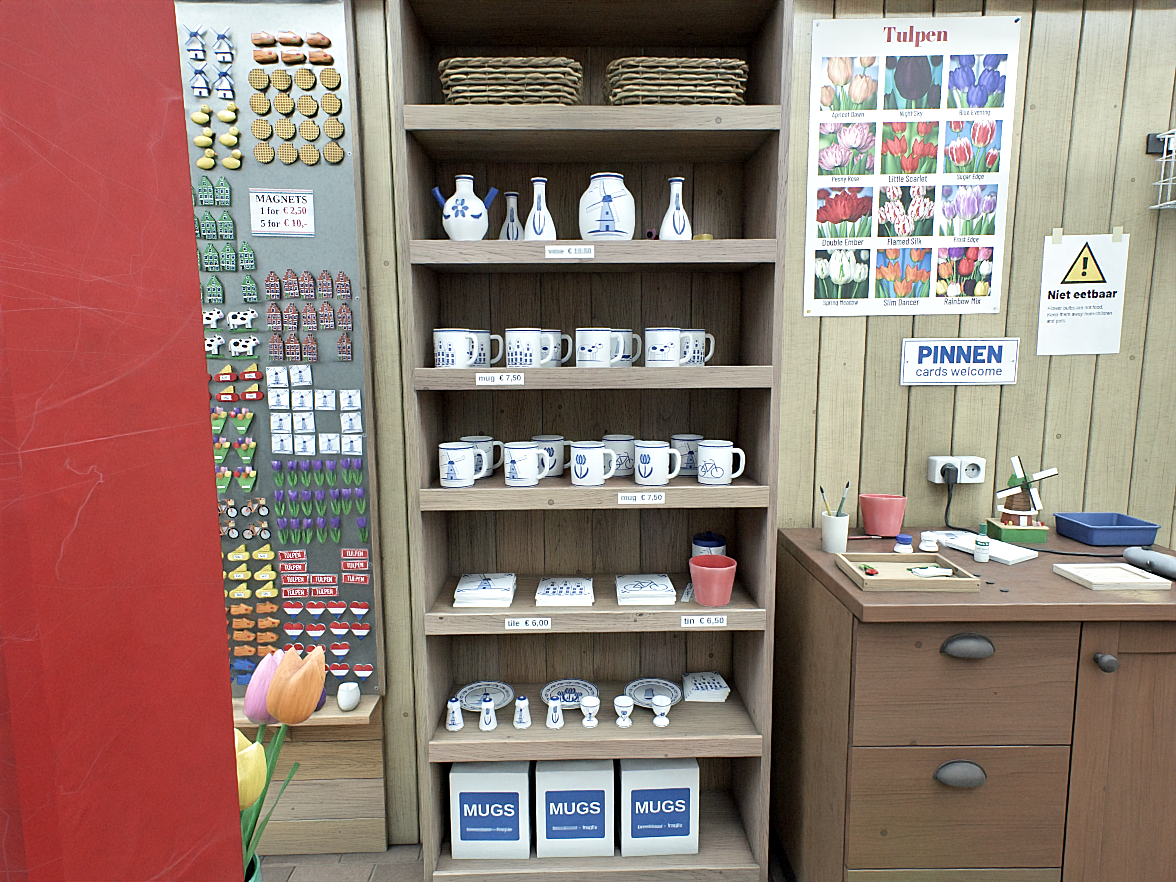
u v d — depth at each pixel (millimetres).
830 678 1435
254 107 1640
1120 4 1677
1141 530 1622
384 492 1794
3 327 170
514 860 1648
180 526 243
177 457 241
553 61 1407
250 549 1789
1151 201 1740
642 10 1463
